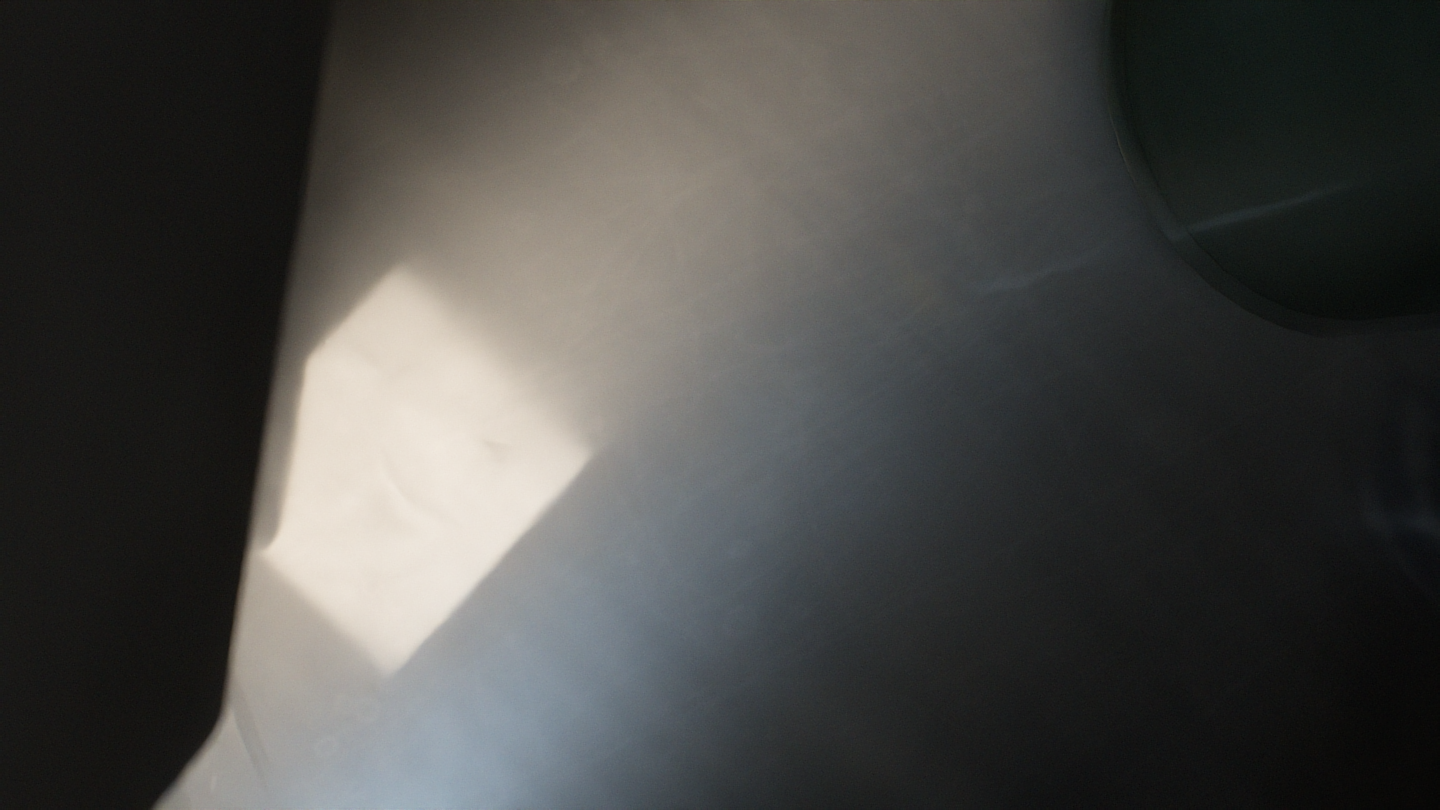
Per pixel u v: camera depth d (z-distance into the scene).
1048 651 0.180
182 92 0.053
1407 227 0.196
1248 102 0.189
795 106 0.171
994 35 0.179
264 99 0.066
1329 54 0.193
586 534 0.164
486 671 0.160
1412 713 0.196
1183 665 0.186
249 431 0.076
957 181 0.177
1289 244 0.191
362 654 0.156
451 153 0.159
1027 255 0.180
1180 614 0.186
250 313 0.071
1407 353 0.196
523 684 0.161
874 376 0.174
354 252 0.156
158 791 0.068
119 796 0.060
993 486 0.178
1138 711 0.184
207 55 0.055
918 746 0.175
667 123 0.167
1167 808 0.185
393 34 0.158
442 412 0.159
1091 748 0.182
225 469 0.071
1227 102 0.188
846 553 0.173
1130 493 0.184
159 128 0.051
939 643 0.176
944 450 0.176
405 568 0.158
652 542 0.166
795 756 0.171
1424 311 0.197
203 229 0.059
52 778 0.050
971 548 0.177
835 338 0.172
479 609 0.160
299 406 0.155
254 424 0.077
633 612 0.165
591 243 0.164
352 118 0.156
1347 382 0.193
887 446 0.174
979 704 0.177
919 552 0.175
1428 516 0.197
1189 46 0.187
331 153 0.156
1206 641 0.187
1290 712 0.191
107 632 0.055
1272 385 0.190
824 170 0.172
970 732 0.177
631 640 0.165
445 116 0.159
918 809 0.175
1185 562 0.186
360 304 0.157
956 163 0.177
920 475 0.175
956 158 0.177
